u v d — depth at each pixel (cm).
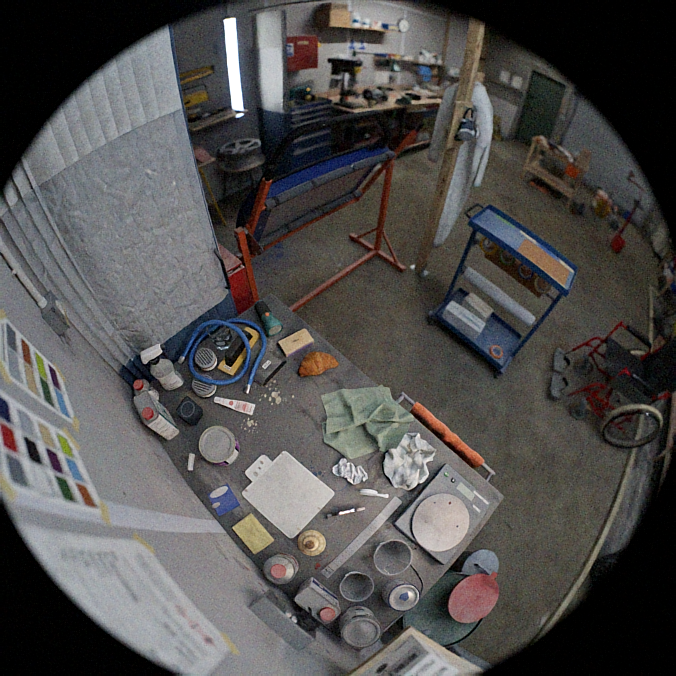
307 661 38.2
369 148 167.5
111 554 25.6
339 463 94.5
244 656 27.5
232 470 93.3
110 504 35.5
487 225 160.9
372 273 262.7
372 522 85.5
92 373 71.3
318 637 55.6
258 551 79.5
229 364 110.9
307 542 70.0
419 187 347.0
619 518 140.8
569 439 184.2
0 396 22.6
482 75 116.0
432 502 83.4
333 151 394.5
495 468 177.4
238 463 94.6
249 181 337.9
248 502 88.1
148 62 40.2
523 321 189.6
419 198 332.2
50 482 24.2
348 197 217.7
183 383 108.7
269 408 105.0
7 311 33.9
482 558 122.1
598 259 305.7
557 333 235.8
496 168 411.0
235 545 79.0
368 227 296.7
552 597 121.2
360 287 253.9
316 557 79.6
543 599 122.0
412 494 90.2
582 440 182.7
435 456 96.6
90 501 30.6
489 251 167.5
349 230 293.2
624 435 168.3
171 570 36.0
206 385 104.4
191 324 112.9
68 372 53.2
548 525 152.0
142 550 33.4
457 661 32.0
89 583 17.6
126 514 38.0
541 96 401.8
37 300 50.5
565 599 114.8
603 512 148.9
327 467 95.0
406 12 246.8
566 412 196.0
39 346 43.3
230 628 33.0
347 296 248.6
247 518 84.2
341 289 252.3
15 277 42.6
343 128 372.6
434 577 75.0
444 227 228.2
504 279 267.0
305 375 110.0
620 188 382.5
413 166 380.2
